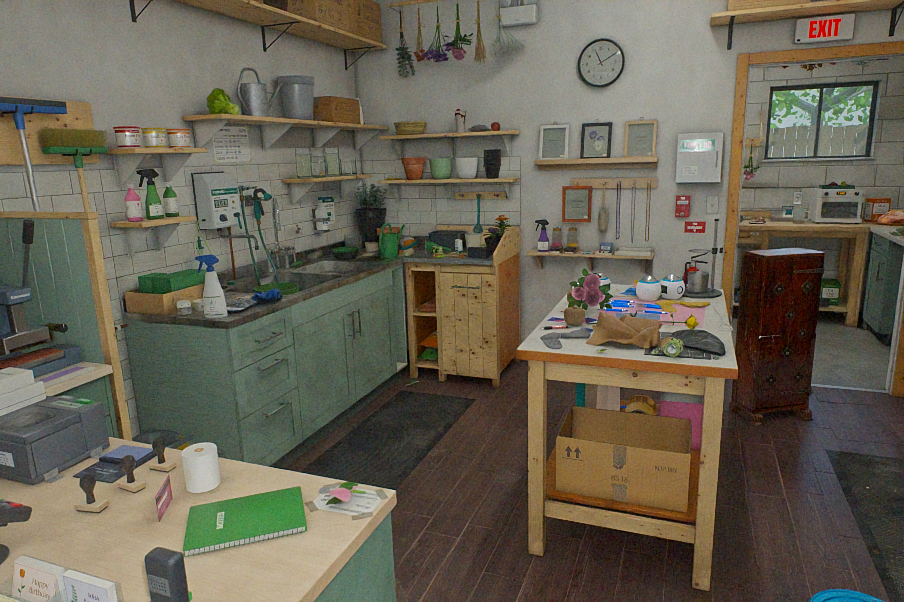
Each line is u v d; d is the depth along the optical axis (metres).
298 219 4.171
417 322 4.534
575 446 2.390
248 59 3.638
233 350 2.725
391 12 4.562
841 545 2.466
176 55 3.138
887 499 2.767
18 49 2.412
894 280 4.768
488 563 2.418
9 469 1.312
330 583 1.029
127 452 1.409
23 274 2.039
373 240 4.750
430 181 4.523
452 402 4.005
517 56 4.302
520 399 4.032
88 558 1.053
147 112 2.992
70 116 2.598
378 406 3.986
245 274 3.686
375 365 4.001
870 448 3.245
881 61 5.417
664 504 2.311
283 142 3.987
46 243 2.167
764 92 5.790
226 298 3.147
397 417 3.798
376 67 4.700
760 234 5.518
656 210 4.193
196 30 3.253
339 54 4.546
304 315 3.215
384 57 4.659
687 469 2.251
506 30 4.290
